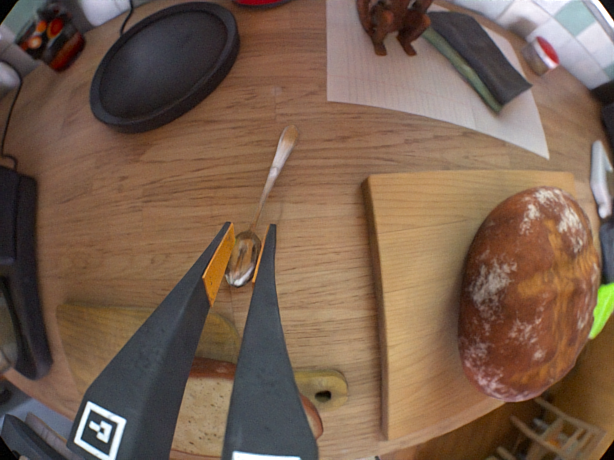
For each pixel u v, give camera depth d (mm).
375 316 198
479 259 147
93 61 190
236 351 173
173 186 192
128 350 58
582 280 94
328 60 209
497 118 222
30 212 161
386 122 209
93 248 182
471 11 244
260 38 206
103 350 162
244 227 195
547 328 100
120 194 188
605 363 647
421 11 165
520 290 115
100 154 187
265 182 198
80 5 132
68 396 162
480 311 134
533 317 105
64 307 160
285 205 198
